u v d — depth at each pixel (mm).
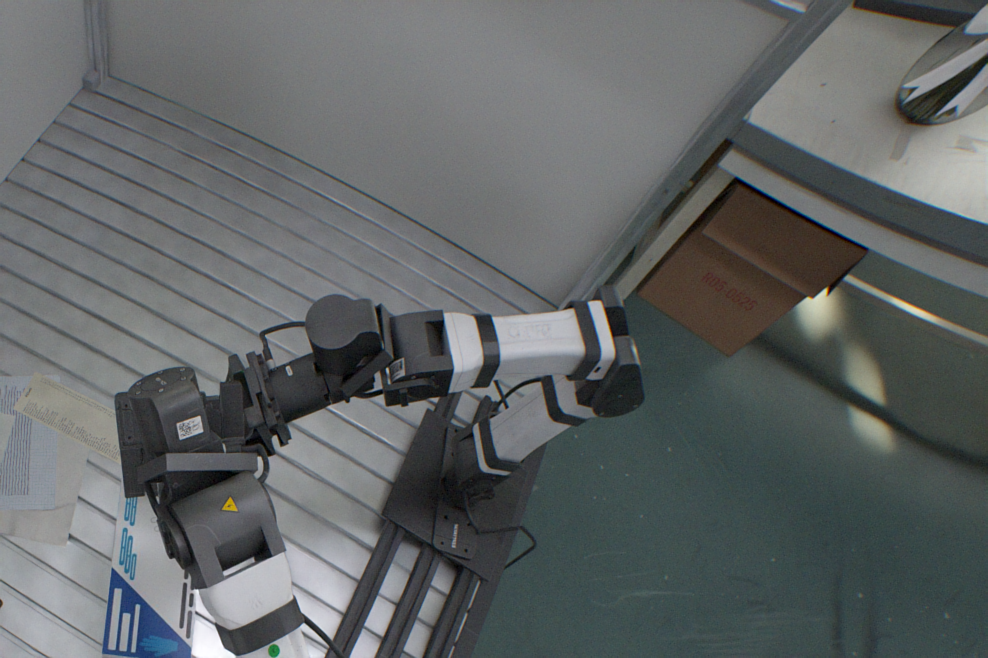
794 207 1518
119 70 1324
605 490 1957
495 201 1131
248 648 536
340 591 1096
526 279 1233
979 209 1373
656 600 1880
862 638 1870
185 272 1226
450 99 1016
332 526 1133
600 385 714
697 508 1956
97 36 1234
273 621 535
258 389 738
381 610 1090
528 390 1193
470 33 905
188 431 559
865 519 1970
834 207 1473
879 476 2010
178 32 1175
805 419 2053
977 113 1441
